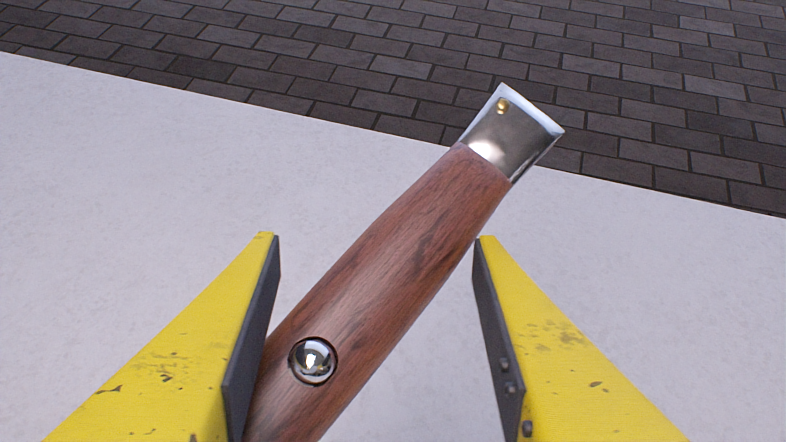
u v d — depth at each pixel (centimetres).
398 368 44.6
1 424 40.6
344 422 41.7
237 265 14.1
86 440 9.2
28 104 62.5
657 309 49.0
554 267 51.4
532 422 10.2
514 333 12.1
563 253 52.5
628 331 47.5
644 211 56.2
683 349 46.7
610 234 54.1
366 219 54.1
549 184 58.0
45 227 51.9
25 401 41.8
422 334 46.6
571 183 58.2
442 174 16.1
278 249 15.7
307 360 13.8
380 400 42.9
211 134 60.6
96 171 56.6
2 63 66.9
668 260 52.4
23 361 43.7
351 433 41.3
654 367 45.5
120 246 50.9
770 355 46.6
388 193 56.3
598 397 10.4
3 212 52.8
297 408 13.8
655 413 10.1
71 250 50.4
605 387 10.7
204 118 62.2
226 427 10.9
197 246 51.3
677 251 53.1
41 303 47.0
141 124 61.2
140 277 48.9
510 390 11.0
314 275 49.8
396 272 15.0
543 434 9.8
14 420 40.9
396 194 56.3
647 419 10.0
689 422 42.8
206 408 10.0
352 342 14.4
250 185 56.2
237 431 11.3
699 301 49.7
